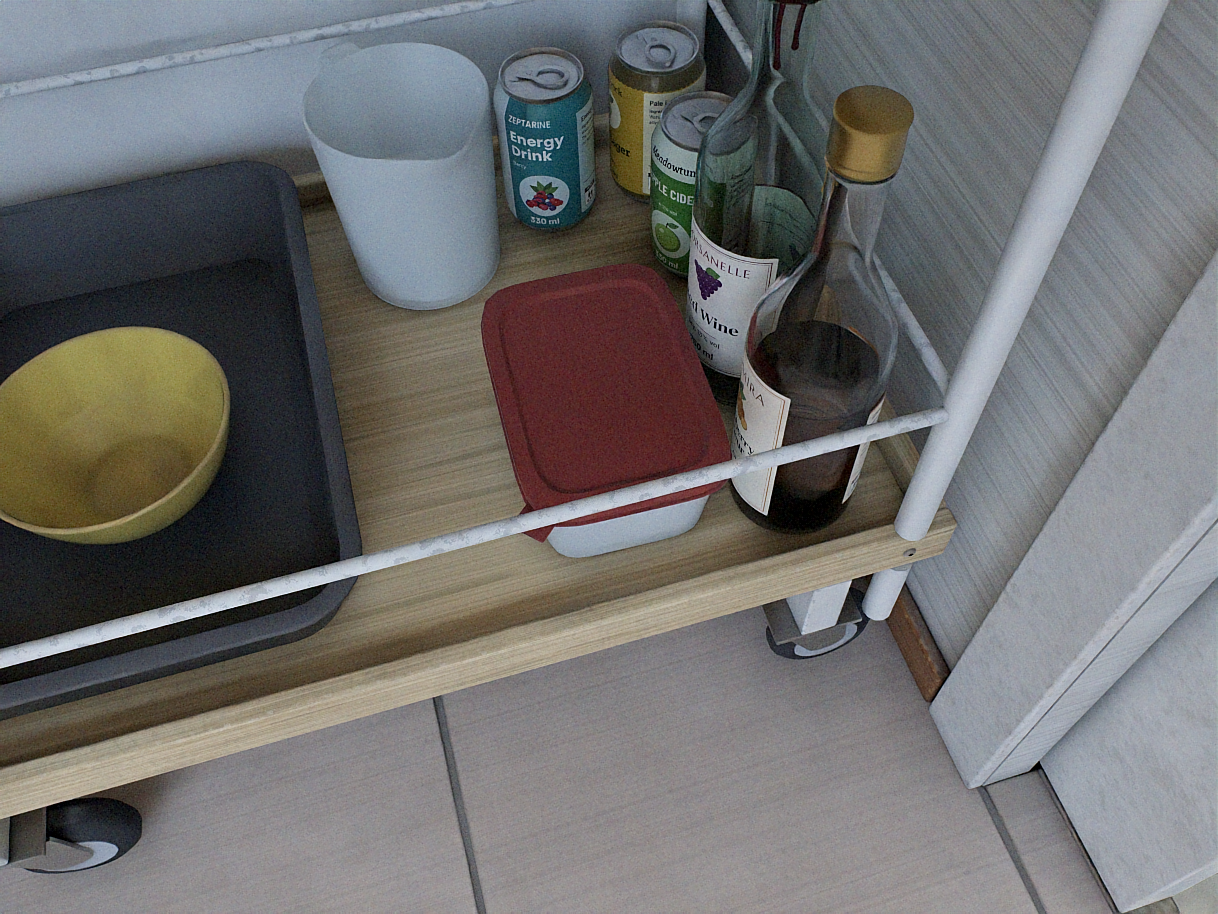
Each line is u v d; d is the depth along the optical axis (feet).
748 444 1.852
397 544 2.017
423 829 2.284
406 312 2.353
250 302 2.369
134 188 2.306
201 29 2.300
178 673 1.874
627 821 2.288
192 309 2.360
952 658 2.310
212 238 2.430
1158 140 1.323
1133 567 1.524
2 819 1.953
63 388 2.047
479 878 2.229
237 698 1.846
